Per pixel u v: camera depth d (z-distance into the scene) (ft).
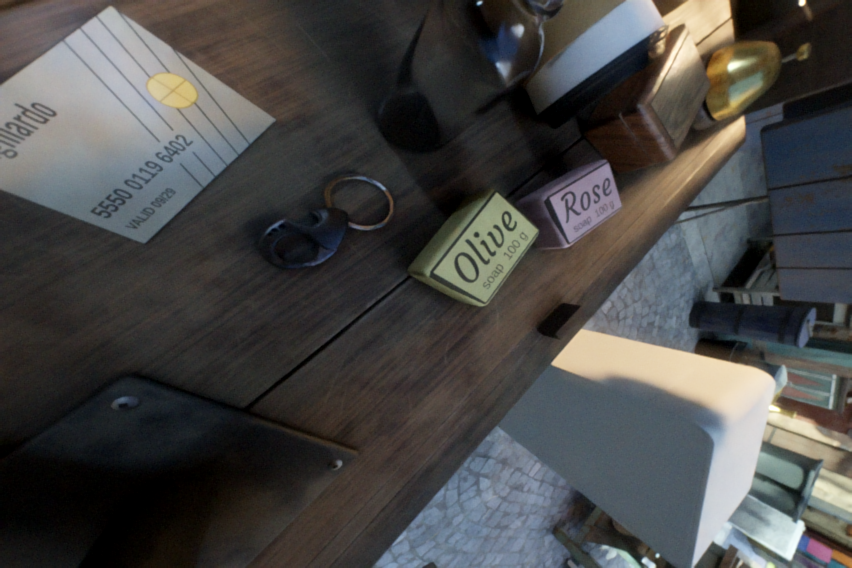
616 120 0.579
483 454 4.873
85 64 0.279
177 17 0.306
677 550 1.899
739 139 1.087
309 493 0.463
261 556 0.462
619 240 0.809
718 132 0.989
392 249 0.476
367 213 0.444
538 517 6.163
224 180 0.351
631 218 0.818
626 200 0.788
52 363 0.308
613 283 0.835
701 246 7.750
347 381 0.480
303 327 0.429
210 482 0.388
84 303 0.311
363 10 0.390
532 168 0.596
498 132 0.537
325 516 0.507
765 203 9.696
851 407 12.186
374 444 0.530
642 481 2.001
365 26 0.395
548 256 0.672
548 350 0.740
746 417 1.812
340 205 0.422
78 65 0.277
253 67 0.344
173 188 0.326
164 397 0.346
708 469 1.610
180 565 0.285
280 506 0.443
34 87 0.266
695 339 8.846
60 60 0.271
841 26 0.797
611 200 0.605
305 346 0.435
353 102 0.405
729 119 1.012
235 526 0.415
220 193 0.351
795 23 0.837
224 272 0.368
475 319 0.595
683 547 1.856
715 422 1.634
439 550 4.764
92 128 0.288
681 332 8.173
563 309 0.704
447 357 0.577
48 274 0.294
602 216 0.600
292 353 0.428
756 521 9.553
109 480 0.335
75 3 0.271
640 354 2.567
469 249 0.445
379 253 0.466
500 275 0.488
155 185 0.319
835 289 1.484
